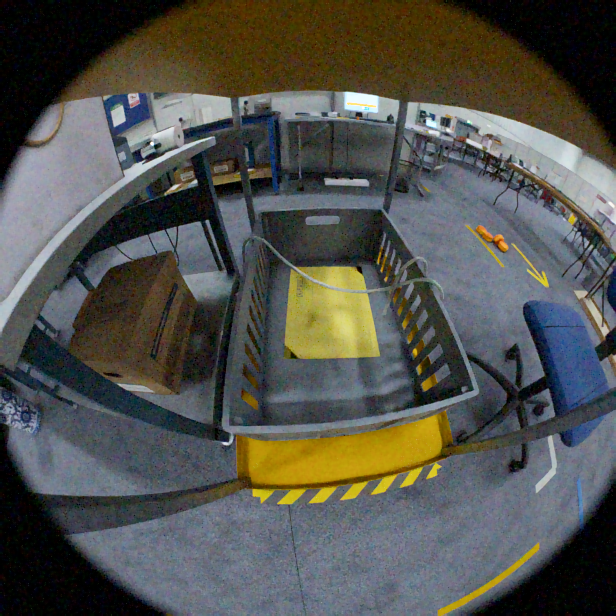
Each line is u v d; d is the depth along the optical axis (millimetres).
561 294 1119
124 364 332
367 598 215
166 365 494
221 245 740
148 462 489
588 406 81
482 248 1365
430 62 74
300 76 194
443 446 396
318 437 384
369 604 194
